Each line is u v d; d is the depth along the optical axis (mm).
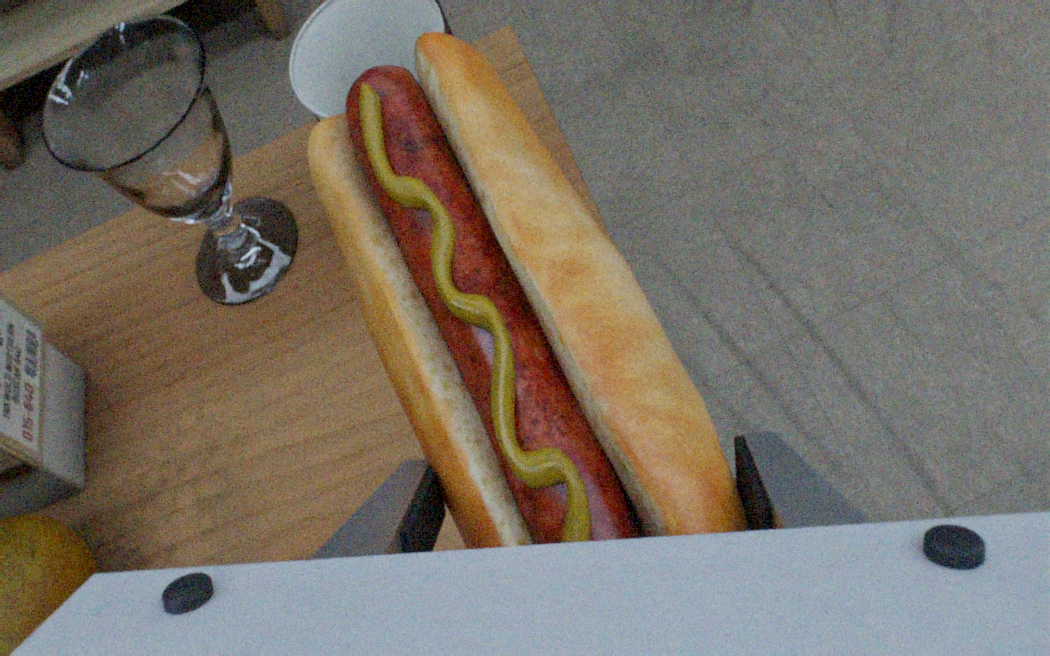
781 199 1395
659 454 165
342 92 486
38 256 571
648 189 1458
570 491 165
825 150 1420
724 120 1491
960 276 1272
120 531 465
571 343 173
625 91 1566
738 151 1455
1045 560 83
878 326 1264
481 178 182
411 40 479
